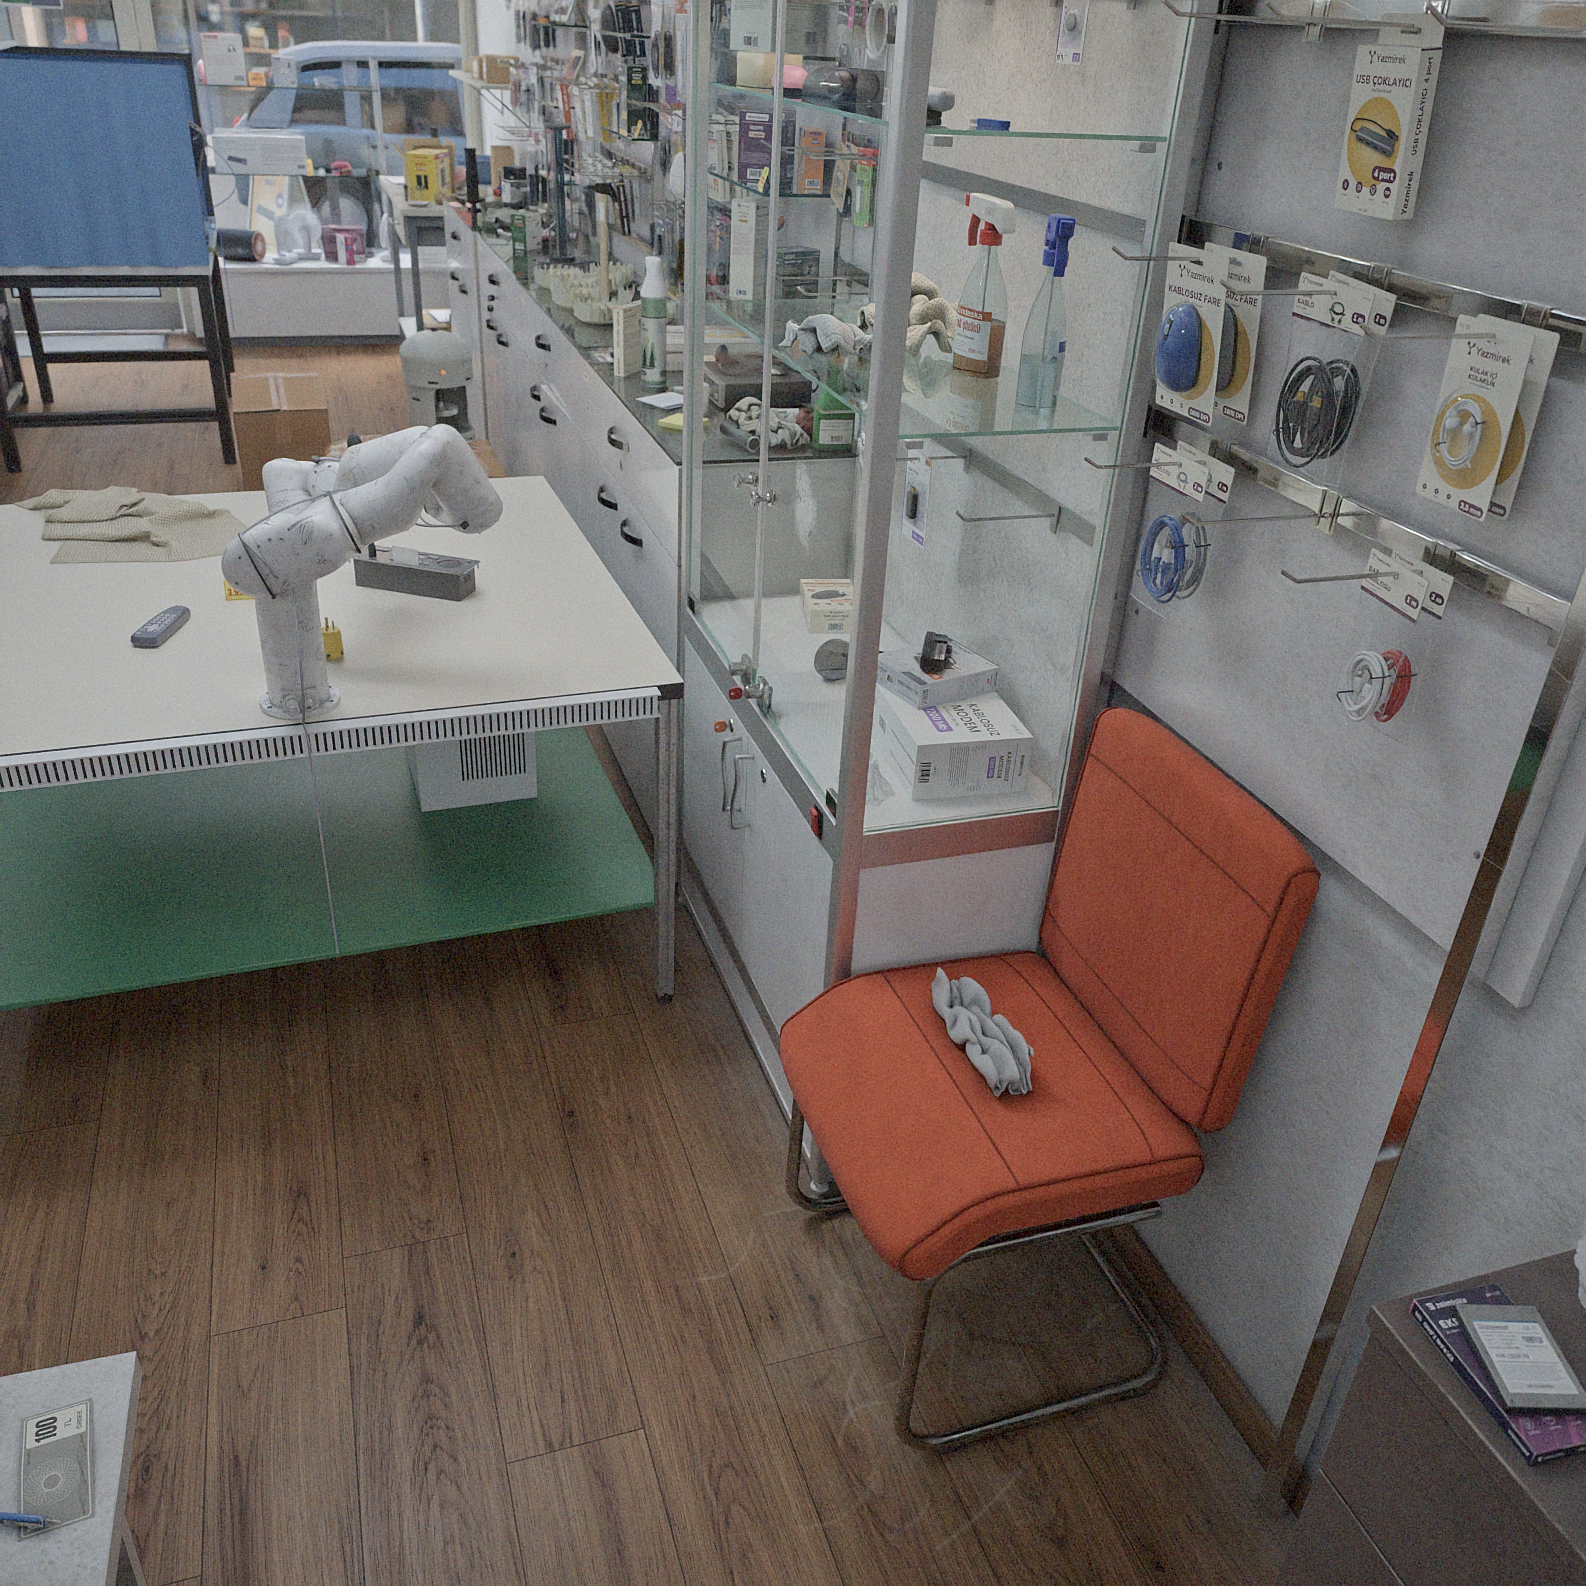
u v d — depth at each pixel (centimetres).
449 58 1046.6
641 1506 183.2
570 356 353.8
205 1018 264.8
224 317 642.5
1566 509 126.6
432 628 255.5
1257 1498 188.0
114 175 506.6
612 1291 213.6
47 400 635.5
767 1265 219.6
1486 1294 118.7
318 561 201.3
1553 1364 111.5
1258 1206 188.4
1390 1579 121.5
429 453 202.2
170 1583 171.3
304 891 263.7
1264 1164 186.0
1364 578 136.5
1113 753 192.0
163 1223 220.7
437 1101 248.2
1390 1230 160.3
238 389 511.1
